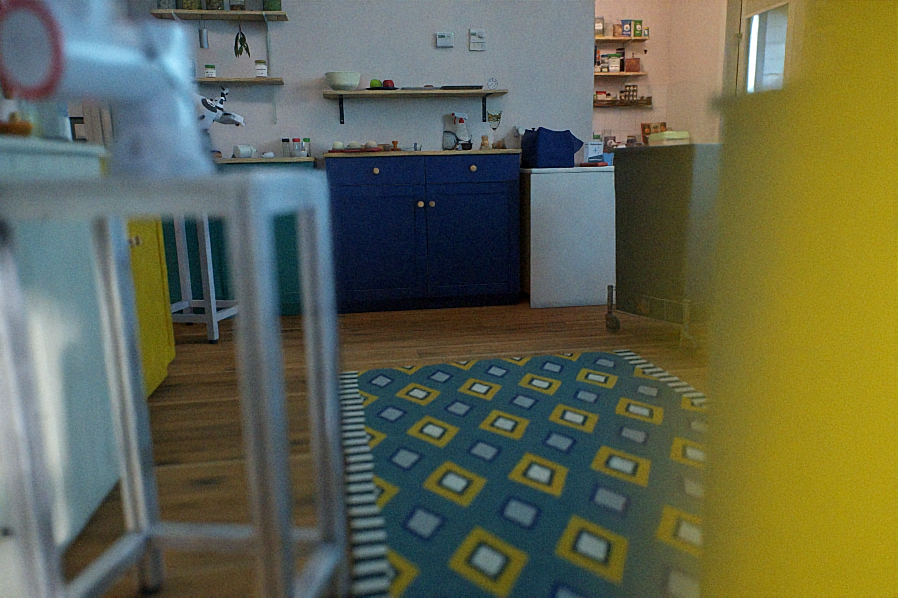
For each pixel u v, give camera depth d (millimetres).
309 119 4078
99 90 876
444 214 3814
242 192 874
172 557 1458
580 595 1286
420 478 1781
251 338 913
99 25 851
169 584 1364
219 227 3677
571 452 1920
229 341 3298
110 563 1195
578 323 3495
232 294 3754
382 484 1747
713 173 2816
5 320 949
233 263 888
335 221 3727
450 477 1783
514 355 2934
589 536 1486
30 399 996
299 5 3951
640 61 6189
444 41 4073
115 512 1659
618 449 1933
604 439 2003
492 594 1294
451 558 1415
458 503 1644
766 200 51
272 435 929
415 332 3387
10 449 991
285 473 972
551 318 3623
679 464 1829
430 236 3819
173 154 972
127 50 891
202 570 1408
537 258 3836
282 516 962
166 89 966
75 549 1502
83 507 1526
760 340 51
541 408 2271
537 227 3802
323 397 1193
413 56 4096
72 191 900
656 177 2905
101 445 1645
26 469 991
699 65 5706
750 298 52
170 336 2696
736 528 54
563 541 1466
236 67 3965
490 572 1364
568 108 4291
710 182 2817
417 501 1659
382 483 1753
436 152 3721
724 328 755
